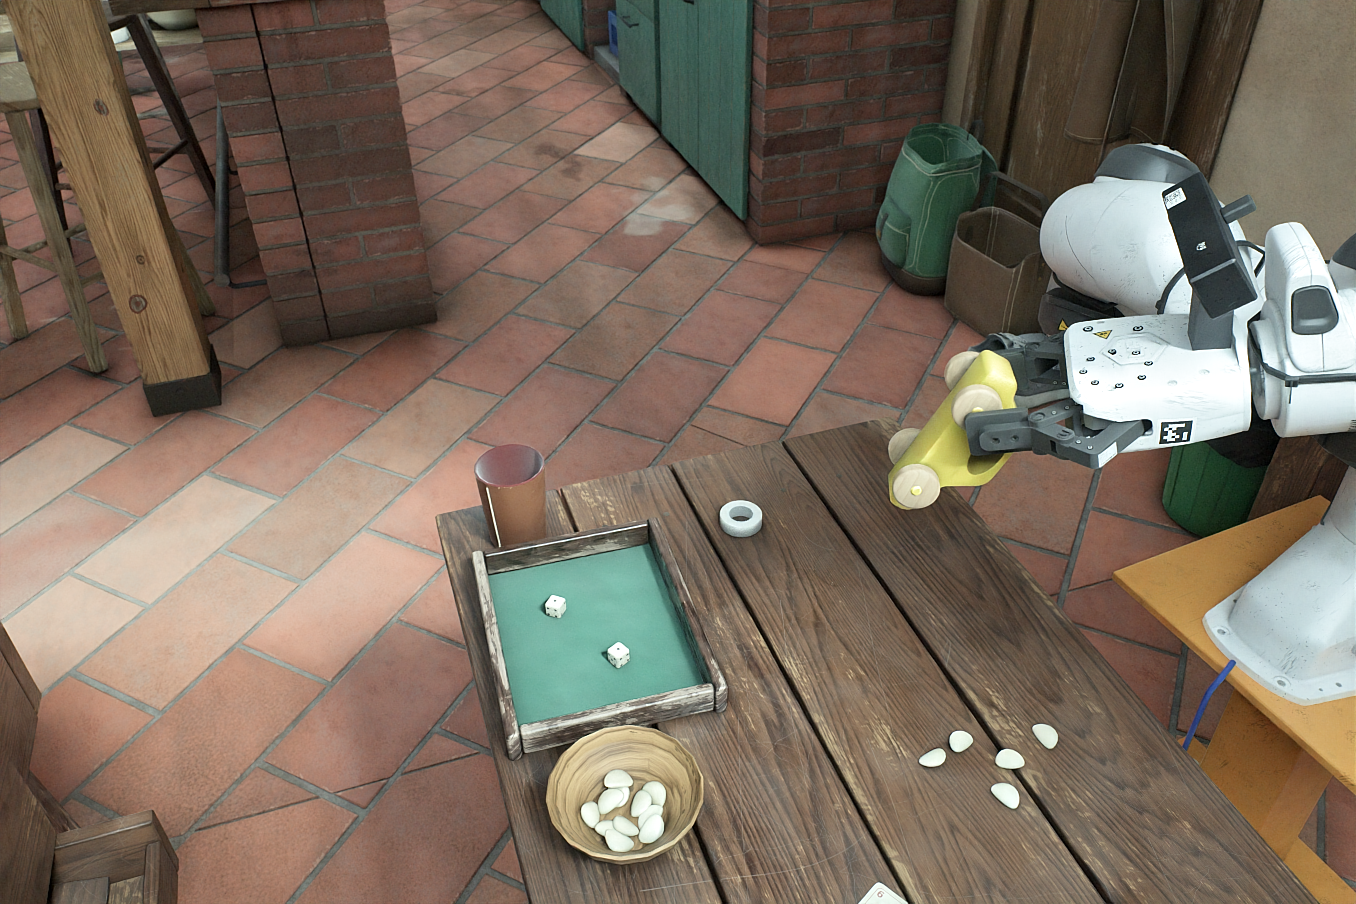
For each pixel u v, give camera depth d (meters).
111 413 2.629
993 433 0.699
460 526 1.153
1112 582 2.107
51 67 2.125
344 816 1.707
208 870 1.634
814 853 0.834
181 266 2.514
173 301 2.469
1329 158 2.021
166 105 3.287
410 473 2.419
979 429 0.708
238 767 1.785
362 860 1.644
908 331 2.890
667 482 1.208
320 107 2.543
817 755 0.908
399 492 2.366
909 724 0.934
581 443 2.502
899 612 1.043
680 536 1.135
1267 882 0.810
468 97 4.470
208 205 3.618
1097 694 0.957
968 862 0.827
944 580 1.076
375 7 2.458
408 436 2.534
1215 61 2.267
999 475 2.382
